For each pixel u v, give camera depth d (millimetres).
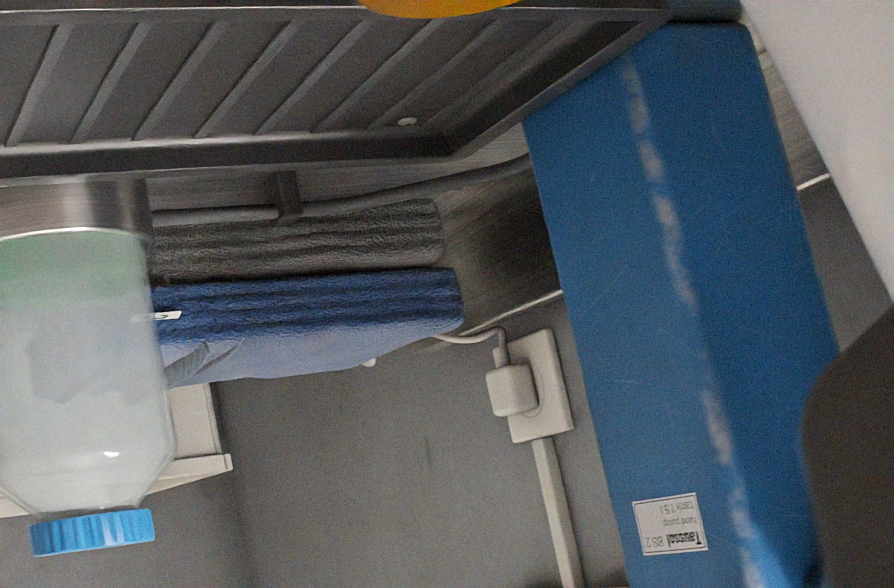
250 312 857
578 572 992
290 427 1532
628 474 628
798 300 598
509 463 1080
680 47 614
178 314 831
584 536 988
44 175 639
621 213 613
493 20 574
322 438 1446
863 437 82
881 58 284
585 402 970
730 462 564
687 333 578
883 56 283
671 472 597
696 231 588
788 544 562
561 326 990
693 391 577
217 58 567
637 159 598
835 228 722
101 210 684
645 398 610
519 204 960
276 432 1577
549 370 994
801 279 602
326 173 800
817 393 89
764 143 616
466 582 1170
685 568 593
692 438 581
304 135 692
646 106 598
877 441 81
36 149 640
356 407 1353
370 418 1324
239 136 678
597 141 625
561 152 654
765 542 558
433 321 913
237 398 1696
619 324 624
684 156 597
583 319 651
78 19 460
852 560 80
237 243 871
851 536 81
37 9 448
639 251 604
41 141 637
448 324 922
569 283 659
